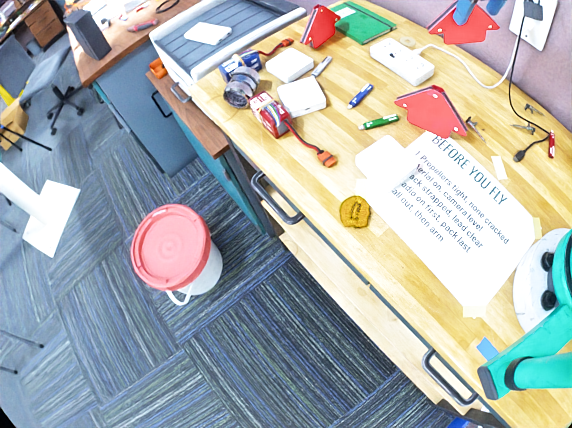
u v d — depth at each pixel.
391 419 0.924
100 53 0.966
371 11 0.613
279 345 1.134
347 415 0.962
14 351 1.206
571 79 0.358
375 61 0.542
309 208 0.424
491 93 0.473
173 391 1.081
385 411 0.944
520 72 0.459
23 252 1.542
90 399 1.068
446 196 0.400
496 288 0.329
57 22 3.016
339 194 0.427
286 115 0.460
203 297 1.267
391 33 0.580
